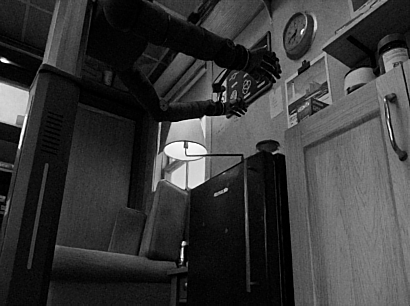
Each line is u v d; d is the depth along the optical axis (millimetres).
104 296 1540
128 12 753
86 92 3327
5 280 691
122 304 1575
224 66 954
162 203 1838
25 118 864
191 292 1252
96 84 3240
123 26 773
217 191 1229
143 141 3571
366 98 848
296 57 1785
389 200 754
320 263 880
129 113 3548
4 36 3038
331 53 1390
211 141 2396
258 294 944
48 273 754
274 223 989
